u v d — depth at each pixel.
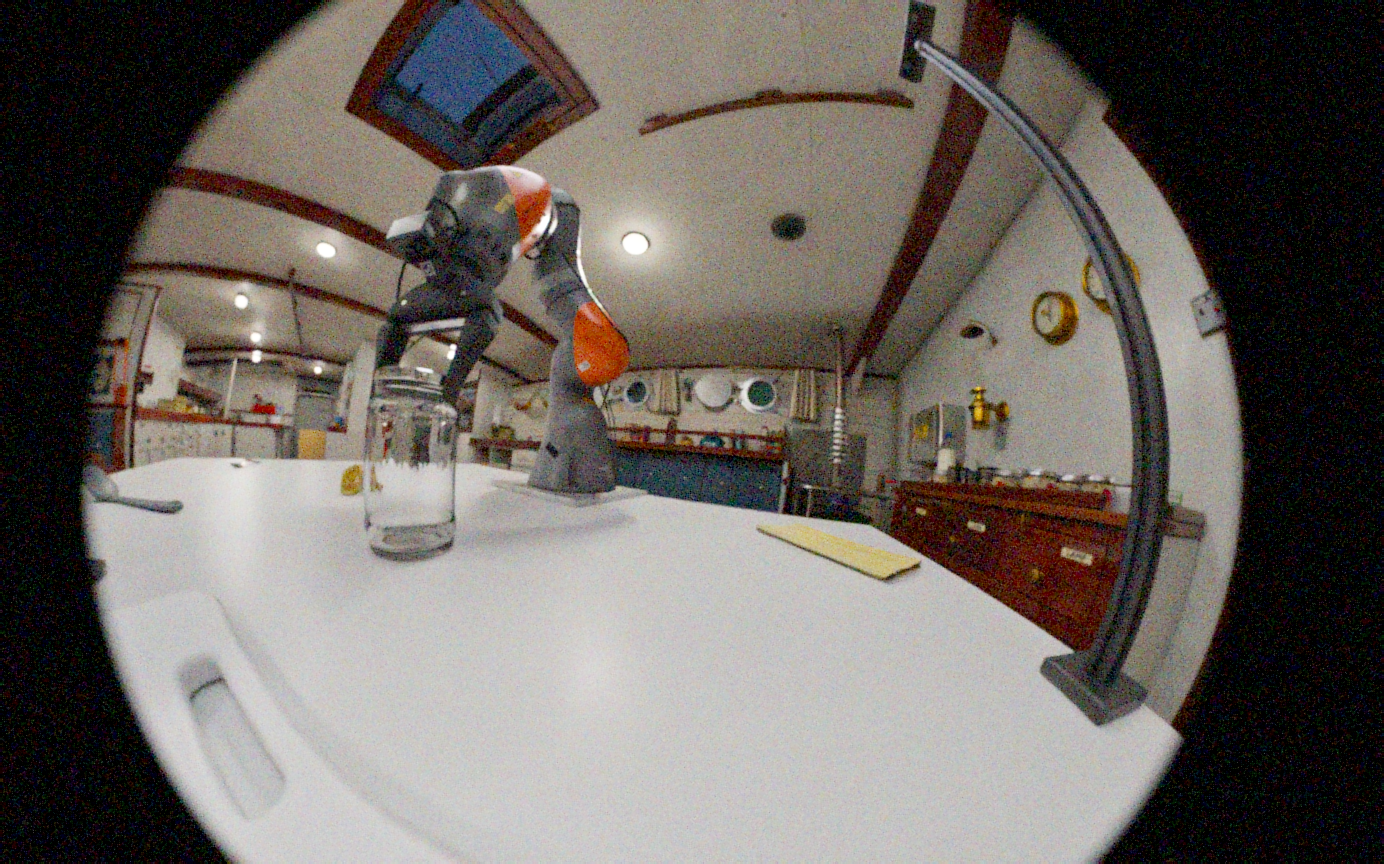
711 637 0.142
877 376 1.705
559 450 0.590
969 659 0.081
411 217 0.102
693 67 0.237
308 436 2.206
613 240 1.041
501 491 0.544
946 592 0.173
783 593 0.204
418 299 0.162
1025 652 0.062
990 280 0.493
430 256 0.138
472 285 0.175
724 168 0.601
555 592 0.174
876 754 0.051
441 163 0.425
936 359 1.062
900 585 0.204
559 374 0.636
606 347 0.574
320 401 2.851
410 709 0.052
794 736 0.069
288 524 0.119
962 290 0.696
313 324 1.148
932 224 0.474
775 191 0.654
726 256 1.075
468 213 0.158
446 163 0.435
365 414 1.950
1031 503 0.243
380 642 0.074
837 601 0.185
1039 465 0.401
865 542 0.383
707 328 1.760
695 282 1.313
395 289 1.158
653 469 2.409
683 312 1.620
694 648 0.130
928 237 0.536
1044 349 0.324
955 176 0.254
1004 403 0.566
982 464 0.719
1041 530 0.215
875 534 0.448
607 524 0.392
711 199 0.756
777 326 1.562
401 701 0.053
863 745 0.057
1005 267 0.385
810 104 0.281
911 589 0.192
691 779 0.054
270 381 1.702
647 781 0.053
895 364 1.513
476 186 0.155
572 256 0.498
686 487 2.271
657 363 2.413
